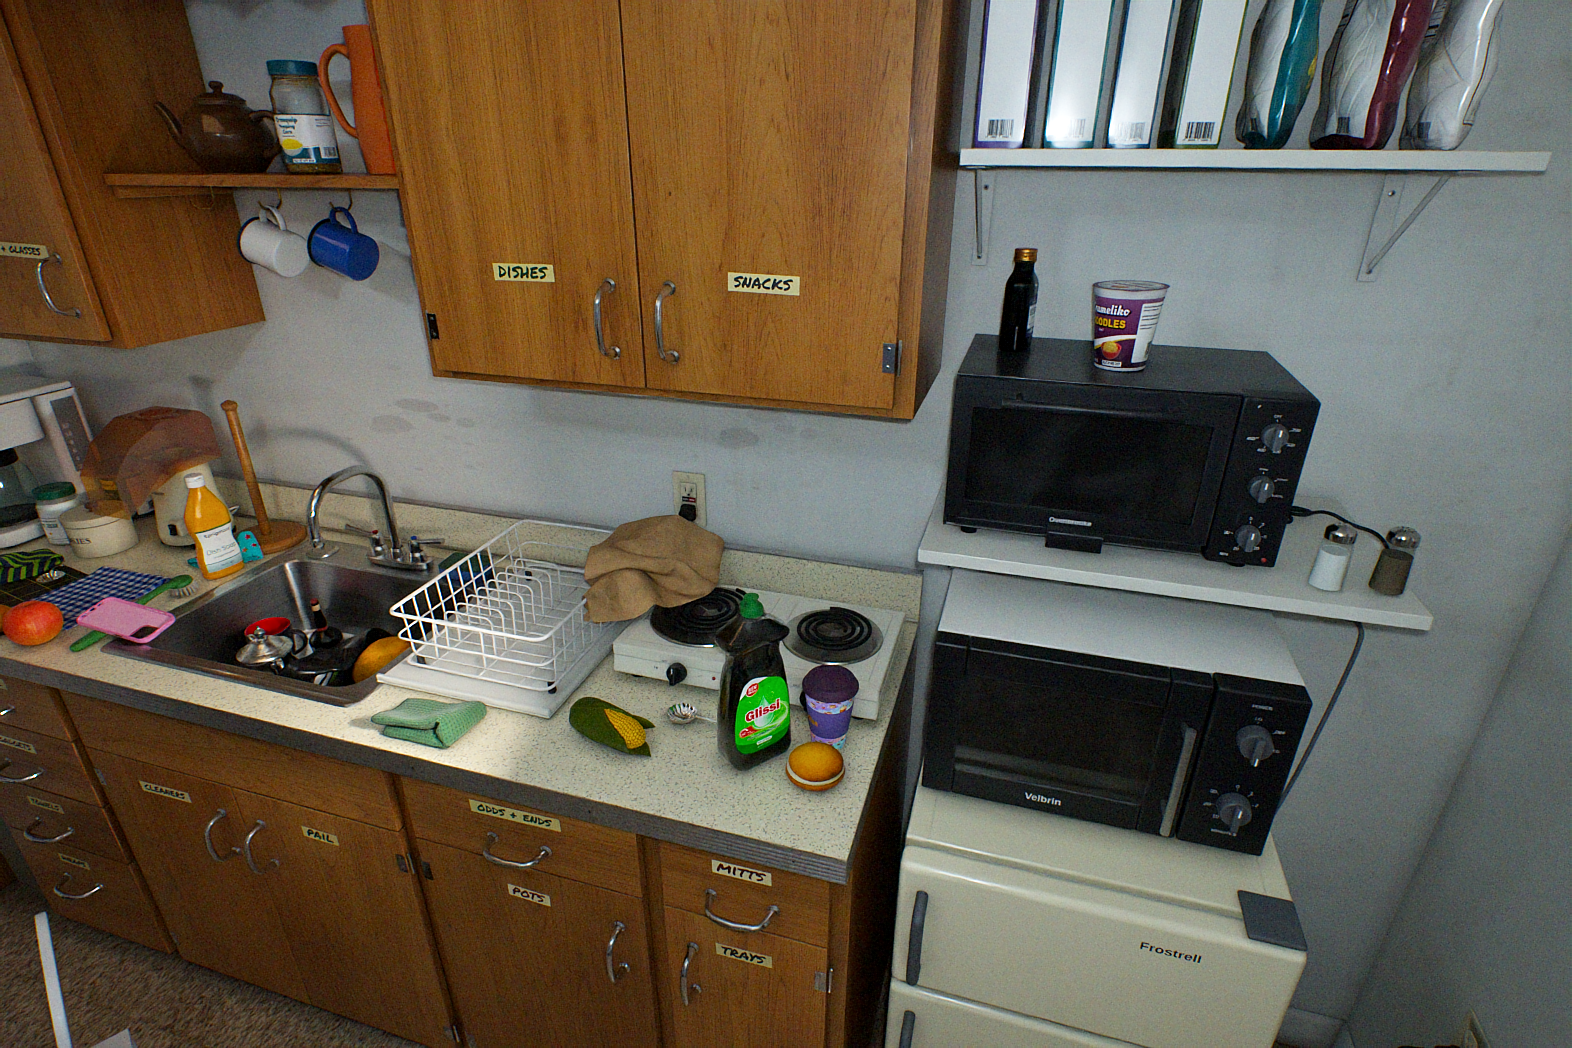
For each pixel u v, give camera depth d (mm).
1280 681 1018
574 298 1170
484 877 1324
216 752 1409
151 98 1484
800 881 1110
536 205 1129
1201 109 973
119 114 1437
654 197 1076
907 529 1519
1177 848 1118
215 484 1873
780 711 1183
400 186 1200
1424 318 1150
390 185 1266
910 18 908
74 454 1931
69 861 1755
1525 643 1267
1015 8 962
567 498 1722
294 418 1859
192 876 1618
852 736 1256
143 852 1638
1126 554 1097
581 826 1200
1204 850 1115
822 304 1068
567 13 1014
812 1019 1224
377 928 1488
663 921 1264
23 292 1495
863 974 1412
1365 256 1135
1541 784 1189
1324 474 1270
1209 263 1201
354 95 1304
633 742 1193
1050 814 1176
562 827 1213
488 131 1106
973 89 1200
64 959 1900
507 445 1712
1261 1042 1038
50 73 1330
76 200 1394
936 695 1133
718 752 1221
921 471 1465
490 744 1236
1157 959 1033
